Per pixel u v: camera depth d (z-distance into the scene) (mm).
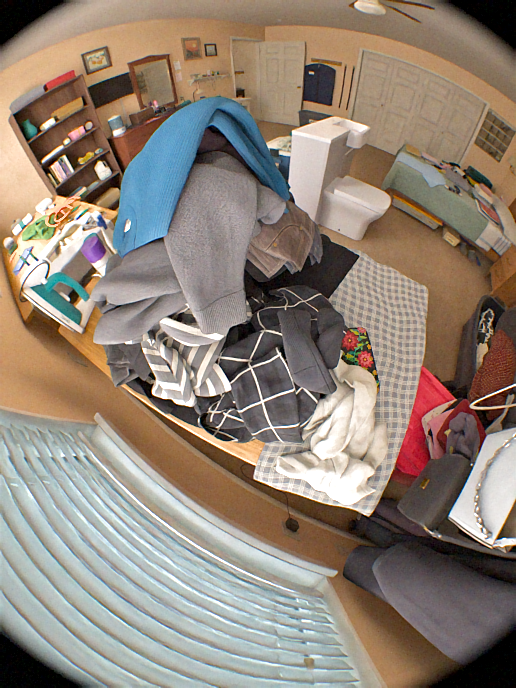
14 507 136
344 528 939
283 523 748
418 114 1722
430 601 96
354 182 1422
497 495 157
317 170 1233
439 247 1757
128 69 899
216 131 305
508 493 136
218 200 269
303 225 514
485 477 213
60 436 453
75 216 910
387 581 211
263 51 1668
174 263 282
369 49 1004
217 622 165
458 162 1962
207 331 372
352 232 1682
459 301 1498
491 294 1433
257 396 421
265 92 2610
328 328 435
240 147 276
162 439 966
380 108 2055
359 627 159
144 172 256
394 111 1954
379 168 2415
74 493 298
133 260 284
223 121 231
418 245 1746
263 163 361
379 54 1018
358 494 396
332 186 1457
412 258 1672
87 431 568
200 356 396
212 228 284
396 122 2130
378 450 449
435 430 701
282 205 331
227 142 321
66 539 169
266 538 559
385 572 237
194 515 509
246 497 882
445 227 1806
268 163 371
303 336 402
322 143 1026
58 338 1009
